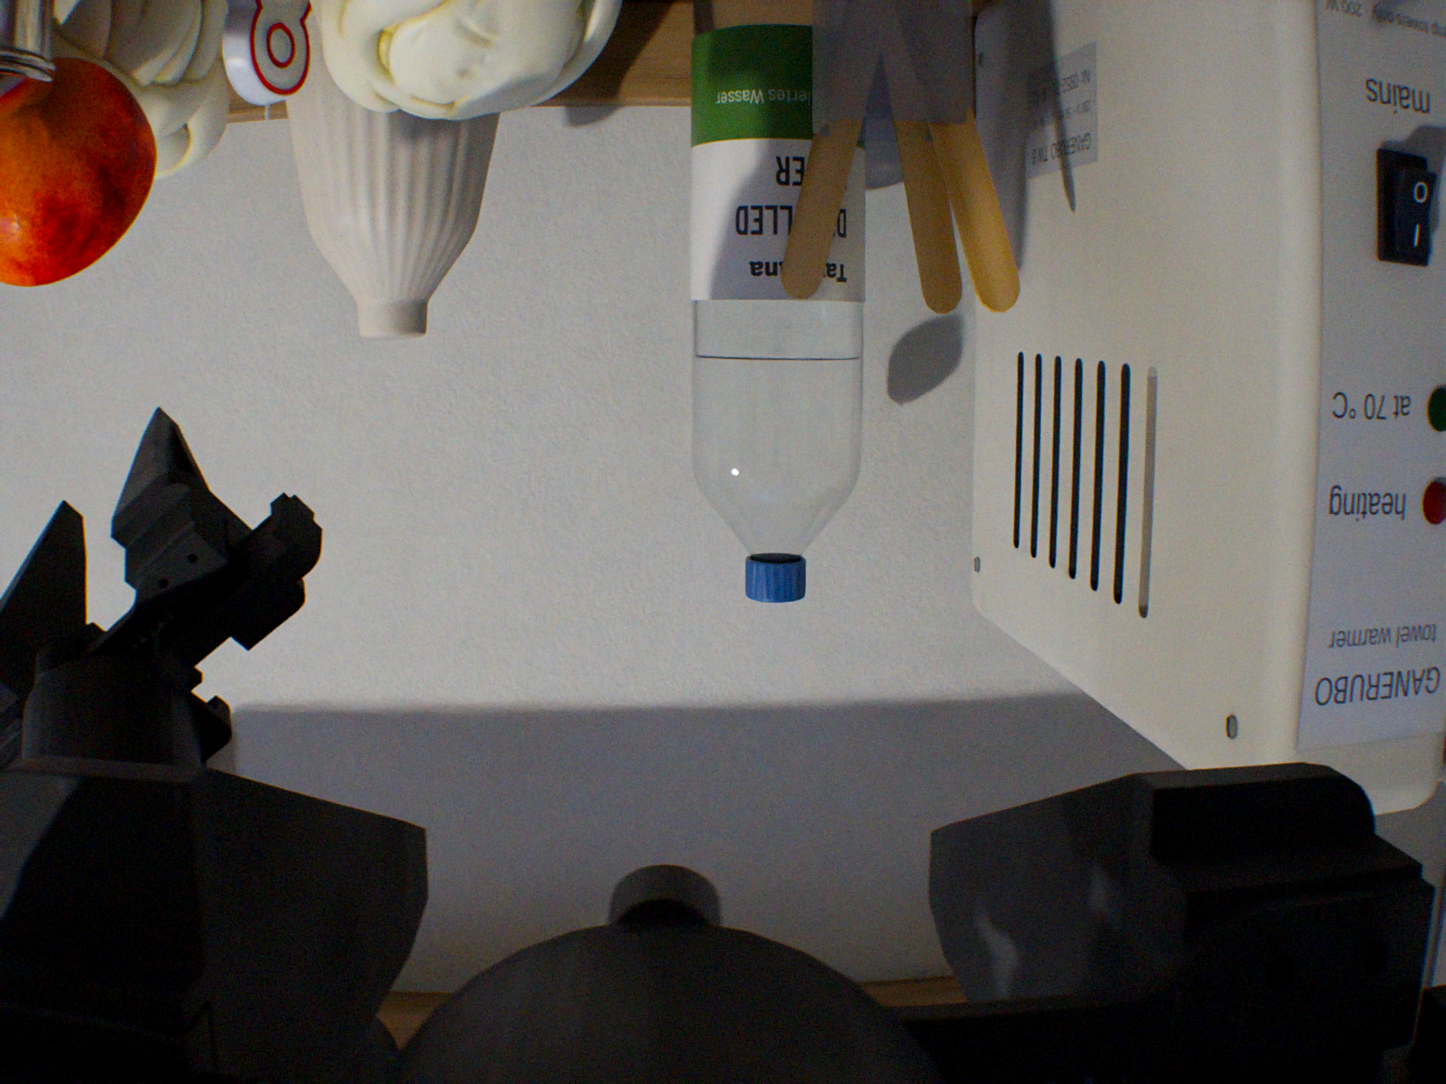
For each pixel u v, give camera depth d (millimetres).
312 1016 147
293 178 662
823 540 711
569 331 685
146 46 394
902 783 734
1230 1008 107
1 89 286
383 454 686
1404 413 321
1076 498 485
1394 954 106
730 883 734
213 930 123
